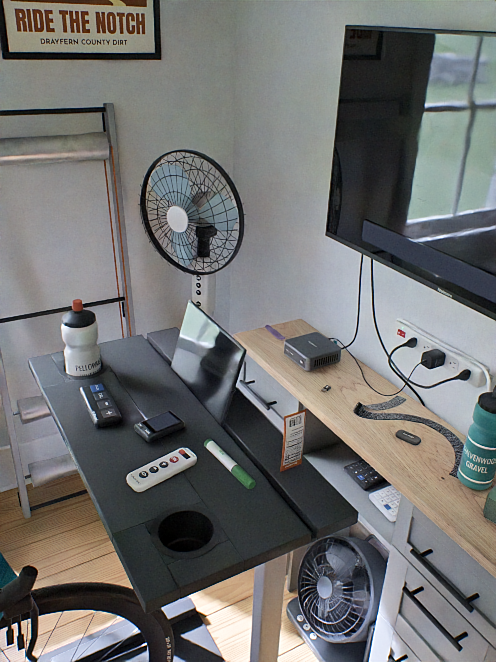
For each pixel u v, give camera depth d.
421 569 1.363
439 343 1.539
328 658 1.791
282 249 2.160
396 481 1.359
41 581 2.039
